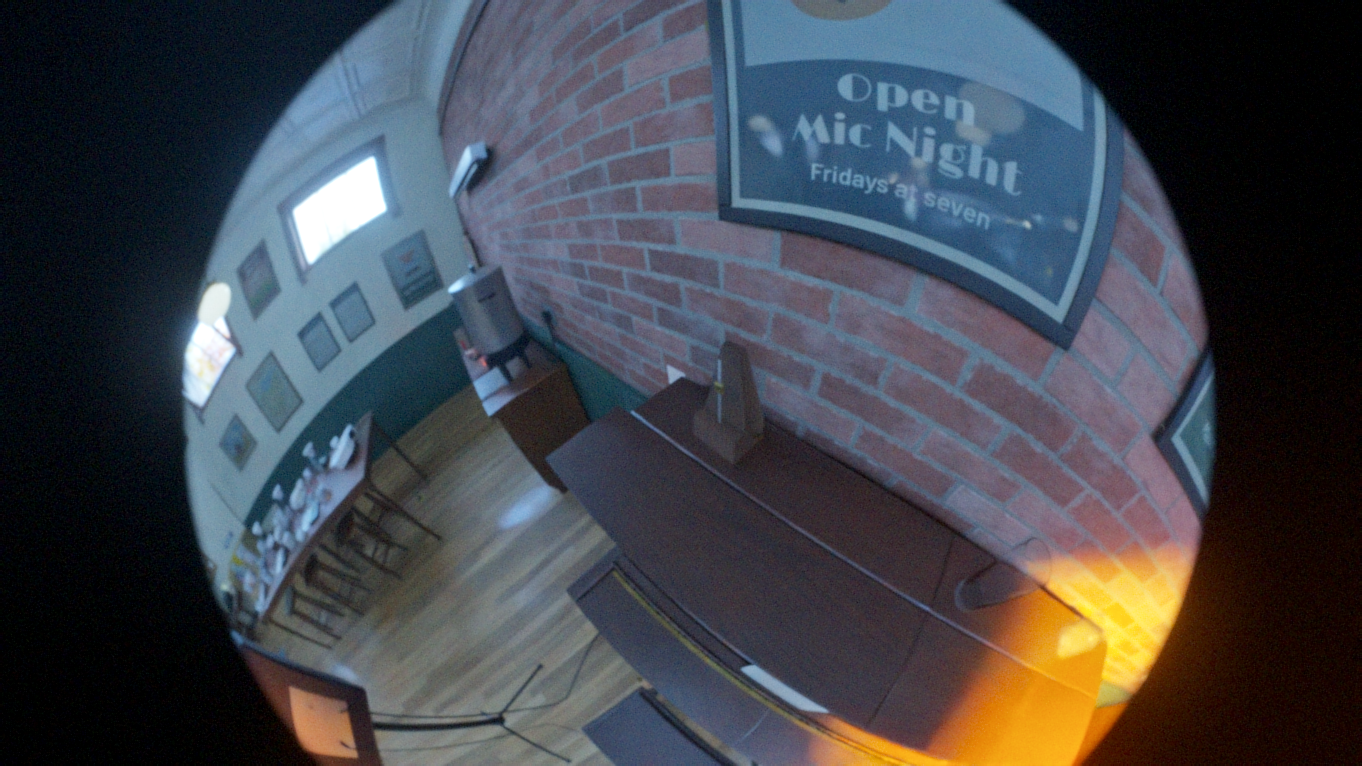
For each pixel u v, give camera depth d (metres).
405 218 1.471
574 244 0.788
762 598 0.369
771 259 0.426
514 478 2.043
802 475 0.513
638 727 0.642
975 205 0.164
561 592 1.452
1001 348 0.238
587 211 0.646
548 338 1.458
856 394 0.463
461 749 0.532
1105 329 0.093
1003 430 0.281
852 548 0.406
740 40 0.164
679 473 0.533
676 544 0.438
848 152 0.227
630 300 0.769
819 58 0.144
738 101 0.250
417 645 0.980
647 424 0.626
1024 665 0.157
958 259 0.219
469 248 1.957
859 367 0.428
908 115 0.145
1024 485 0.274
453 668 0.956
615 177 0.506
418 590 1.284
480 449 2.266
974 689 0.177
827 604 0.350
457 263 2.234
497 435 2.381
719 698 0.570
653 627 0.733
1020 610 0.234
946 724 0.155
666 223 0.516
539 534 1.720
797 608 0.353
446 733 0.578
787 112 0.230
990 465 0.318
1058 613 0.179
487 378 1.434
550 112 0.455
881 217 0.258
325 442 1.472
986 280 0.202
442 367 2.630
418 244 1.745
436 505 1.829
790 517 0.458
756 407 0.511
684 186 0.429
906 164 0.191
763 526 0.451
